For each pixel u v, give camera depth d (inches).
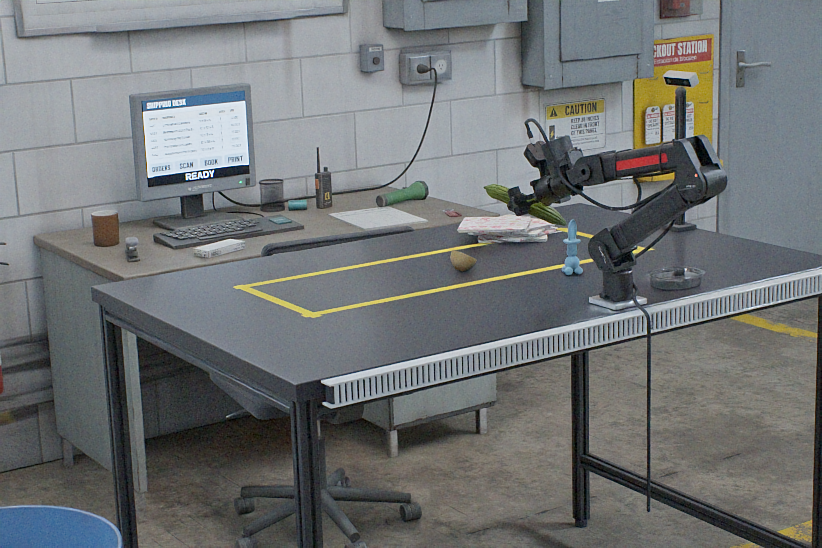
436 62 213.95
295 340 115.17
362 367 107.87
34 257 189.70
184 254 175.36
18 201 187.31
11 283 188.71
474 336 114.58
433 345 112.62
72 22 186.45
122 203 194.73
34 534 120.60
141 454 172.49
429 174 219.62
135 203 195.70
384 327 117.85
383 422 191.75
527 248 142.78
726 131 249.51
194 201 192.10
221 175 190.89
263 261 141.24
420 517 173.21
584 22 221.98
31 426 193.54
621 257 122.03
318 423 169.14
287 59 203.82
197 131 188.15
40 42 185.23
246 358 111.00
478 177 224.45
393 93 213.83
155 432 203.19
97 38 189.01
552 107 229.45
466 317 119.88
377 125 213.35
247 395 161.89
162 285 133.51
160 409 202.98
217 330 118.65
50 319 189.69
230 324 120.23
